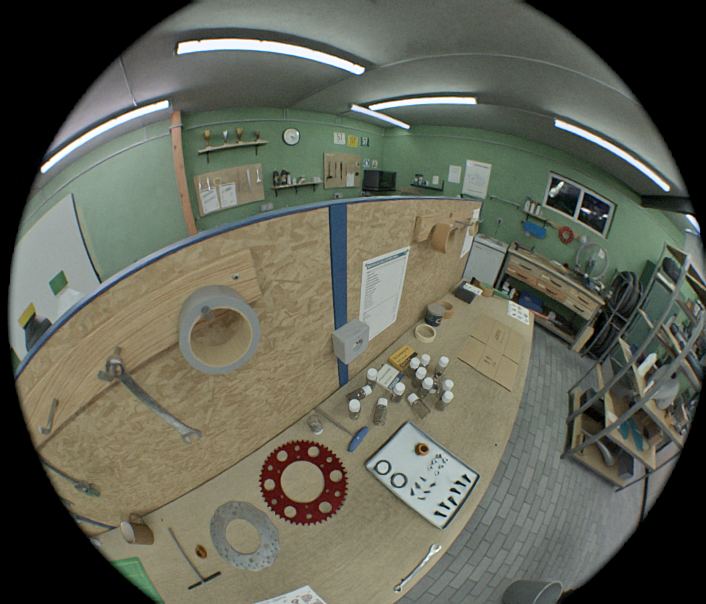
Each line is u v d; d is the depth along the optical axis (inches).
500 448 18.08
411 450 19.37
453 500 13.88
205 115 43.99
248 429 16.26
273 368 15.50
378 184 126.96
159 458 8.62
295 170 95.08
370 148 120.74
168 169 47.29
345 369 24.86
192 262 7.64
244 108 54.24
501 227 100.07
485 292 44.90
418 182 125.67
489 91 32.12
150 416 7.74
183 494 11.43
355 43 20.73
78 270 10.25
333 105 71.37
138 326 5.82
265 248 10.52
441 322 37.39
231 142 61.85
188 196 57.32
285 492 15.03
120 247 44.55
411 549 10.33
